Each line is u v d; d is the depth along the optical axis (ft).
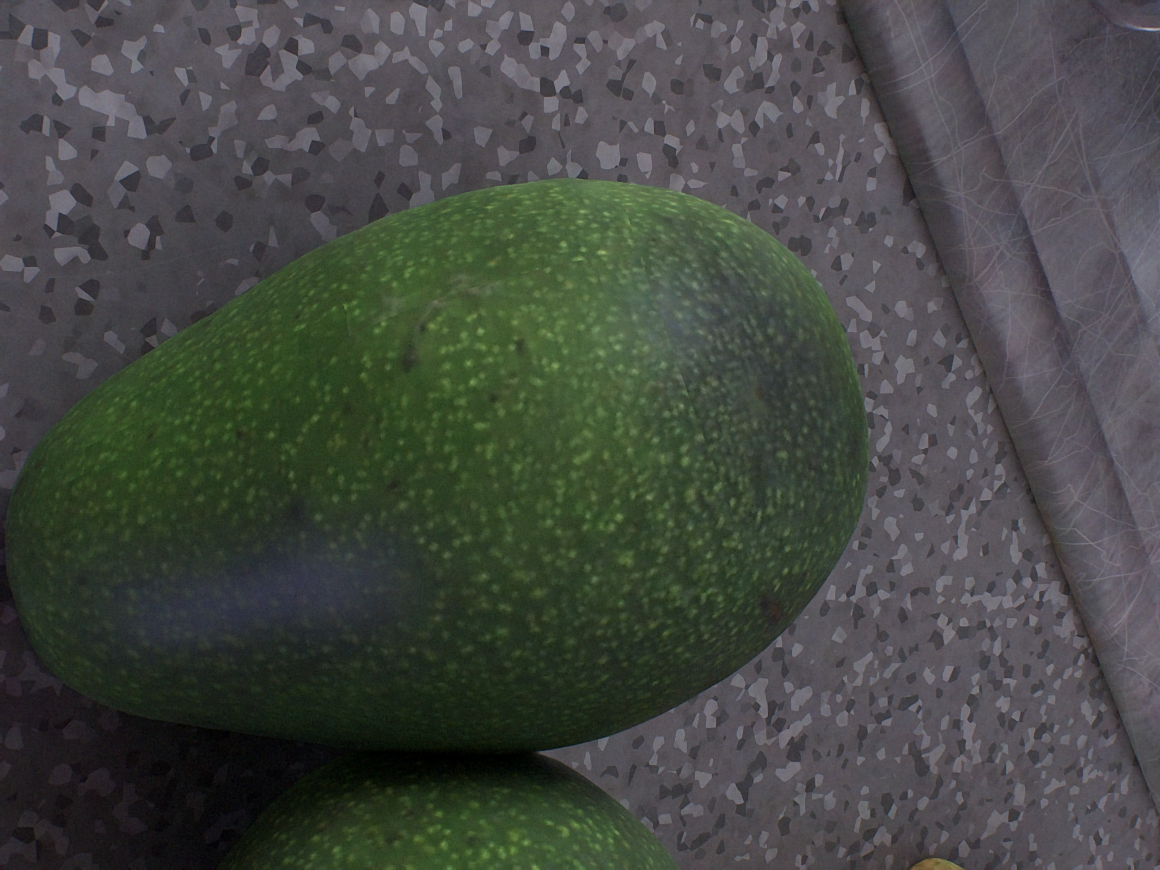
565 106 0.780
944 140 0.894
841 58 0.864
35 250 0.660
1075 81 1.762
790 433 0.568
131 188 0.676
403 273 0.571
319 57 0.711
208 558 0.569
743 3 0.825
